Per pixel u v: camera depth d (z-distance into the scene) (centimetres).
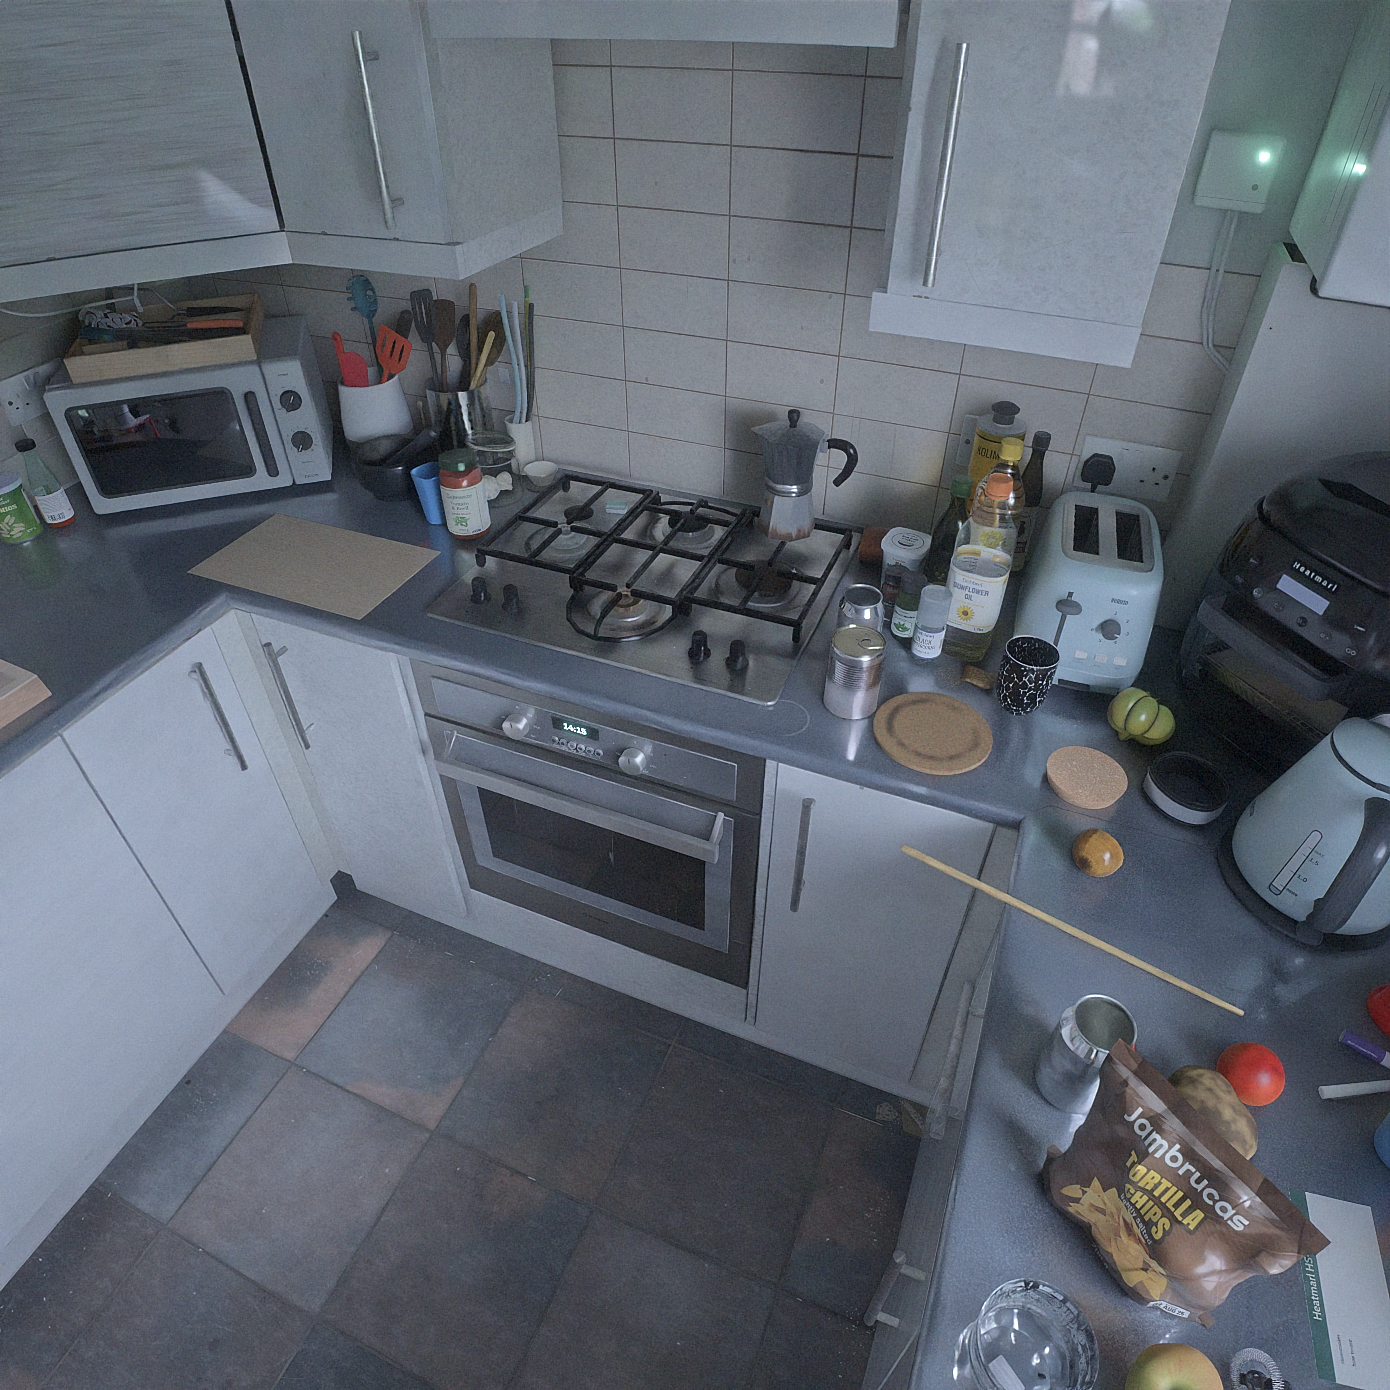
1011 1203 74.0
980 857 118.2
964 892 123.5
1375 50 87.2
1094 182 91.4
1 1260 142.3
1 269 122.9
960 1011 100.6
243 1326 141.0
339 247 132.8
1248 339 114.7
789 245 138.1
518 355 163.0
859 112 123.1
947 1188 95.1
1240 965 91.7
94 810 135.0
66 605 143.4
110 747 135.1
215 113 122.1
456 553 155.4
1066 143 90.3
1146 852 103.7
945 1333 66.6
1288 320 107.5
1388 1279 68.3
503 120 127.2
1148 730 114.2
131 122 118.8
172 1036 161.4
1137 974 91.1
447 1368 137.4
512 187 133.5
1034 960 92.6
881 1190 159.1
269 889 177.4
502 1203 157.3
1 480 154.9
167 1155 162.4
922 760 114.5
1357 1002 88.1
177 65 117.0
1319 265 92.4
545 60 132.4
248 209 130.9
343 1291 145.6
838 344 144.7
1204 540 128.1
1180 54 82.0
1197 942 94.0
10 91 111.3
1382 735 87.0
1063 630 119.4
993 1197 74.4
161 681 141.2
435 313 169.4
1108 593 114.5
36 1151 138.1
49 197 120.0
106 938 142.6
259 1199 156.8
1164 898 98.6
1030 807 109.4
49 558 155.0
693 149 134.7
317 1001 188.2
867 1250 151.4
